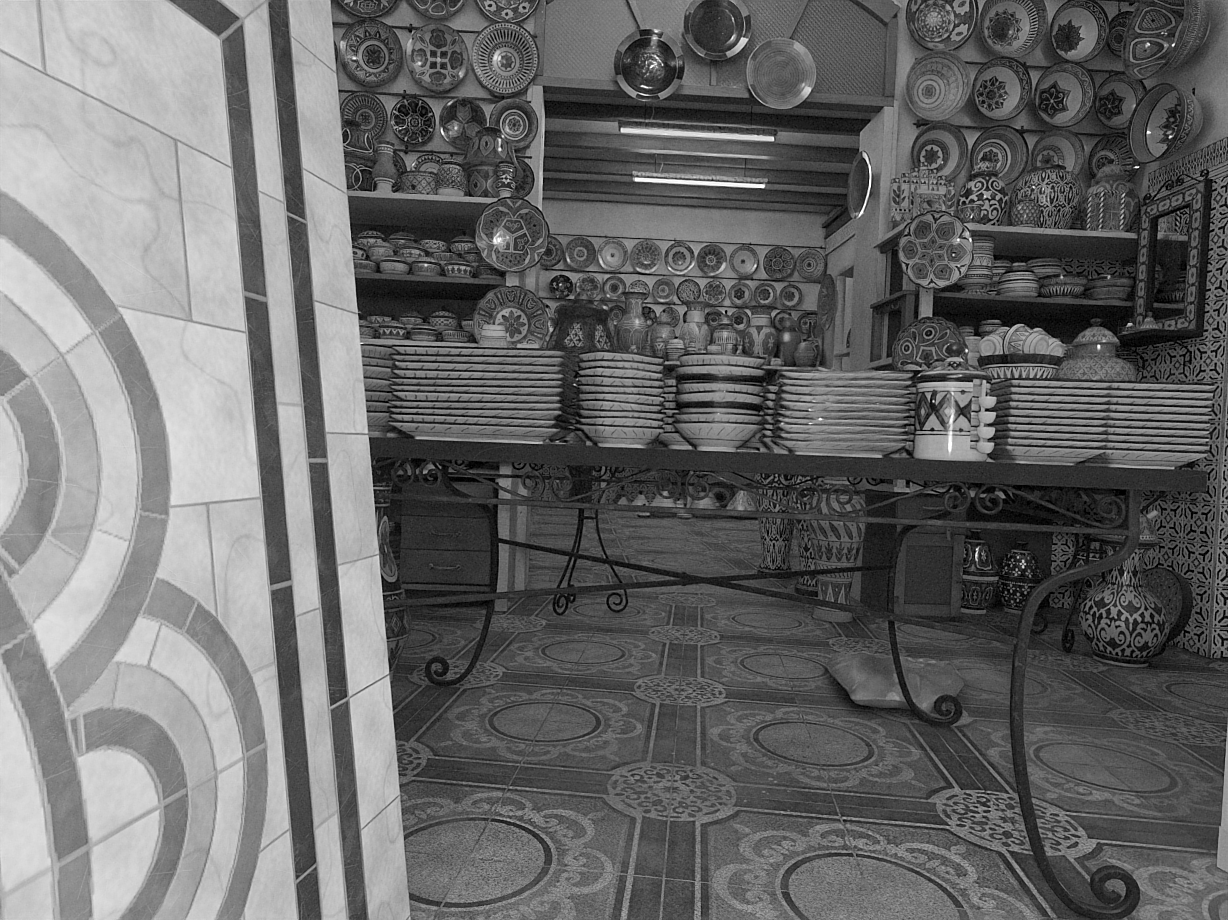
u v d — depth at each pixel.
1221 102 2.921
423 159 3.472
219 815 0.375
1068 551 3.715
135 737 0.332
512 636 2.796
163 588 0.354
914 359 3.220
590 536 5.773
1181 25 3.095
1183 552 3.011
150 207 0.366
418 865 1.292
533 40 3.455
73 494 0.313
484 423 1.308
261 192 0.448
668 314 8.618
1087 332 2.968
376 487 2.195
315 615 0.464
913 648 2.848
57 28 0.325
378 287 3.318
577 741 1.848
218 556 0.389
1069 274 3.286
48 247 0.312
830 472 1.224
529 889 1.236
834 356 4.226
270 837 0.409
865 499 3.647
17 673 0.285
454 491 2.189
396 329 3.156
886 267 3.631
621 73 3.516
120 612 0.330
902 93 3.624
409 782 1.596
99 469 0.326
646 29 3.501
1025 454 1.210
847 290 8.239
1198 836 1.499
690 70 3.591
